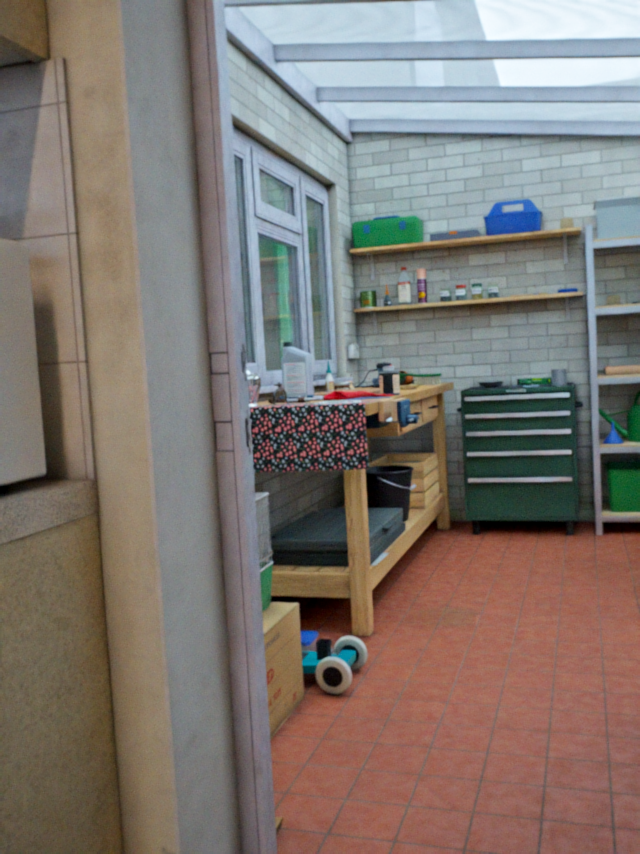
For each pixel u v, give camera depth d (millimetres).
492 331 5140
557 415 4634
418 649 3006
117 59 960
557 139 4938
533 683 2638
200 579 1099
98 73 968
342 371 5131
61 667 935
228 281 1133
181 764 1032
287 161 4392
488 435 4754
